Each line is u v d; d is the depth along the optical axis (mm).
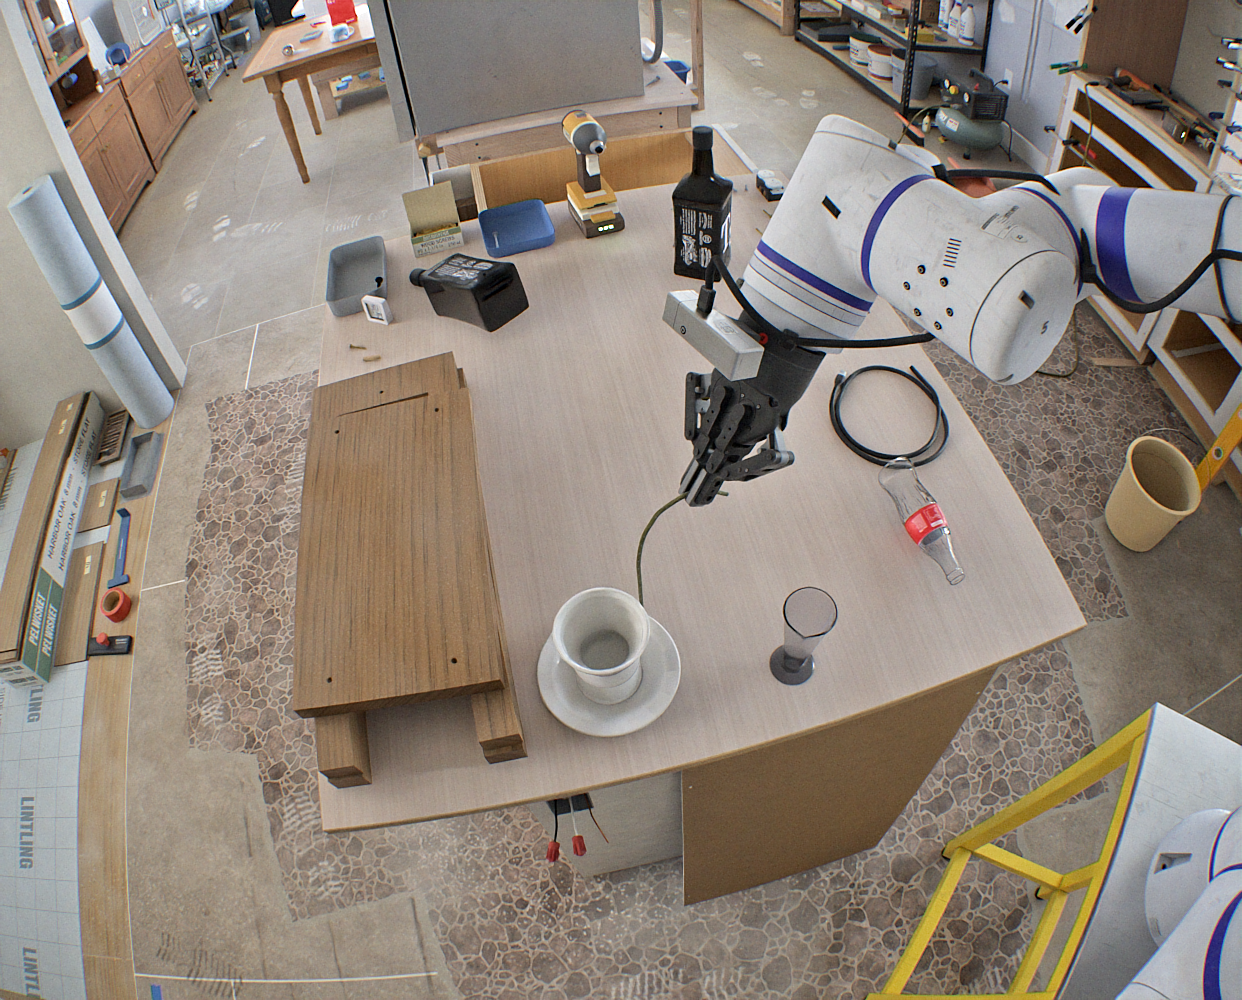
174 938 1394
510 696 745
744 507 931
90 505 2279
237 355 2682
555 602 875
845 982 1270
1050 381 2231
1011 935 1256
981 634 789
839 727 867
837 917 1366
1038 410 2157
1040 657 1662
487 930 1425
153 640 1933
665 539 914
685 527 921
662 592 870
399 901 1473
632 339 1135
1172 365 2003
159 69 4078
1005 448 2076
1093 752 859
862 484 935
